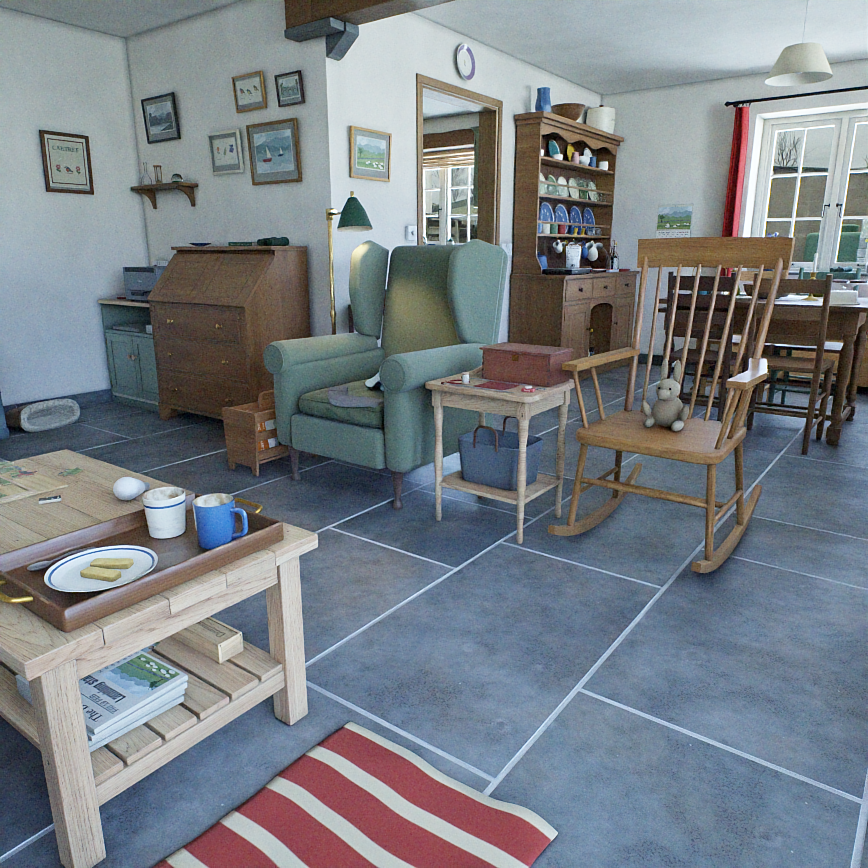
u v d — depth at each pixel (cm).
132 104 463.7
